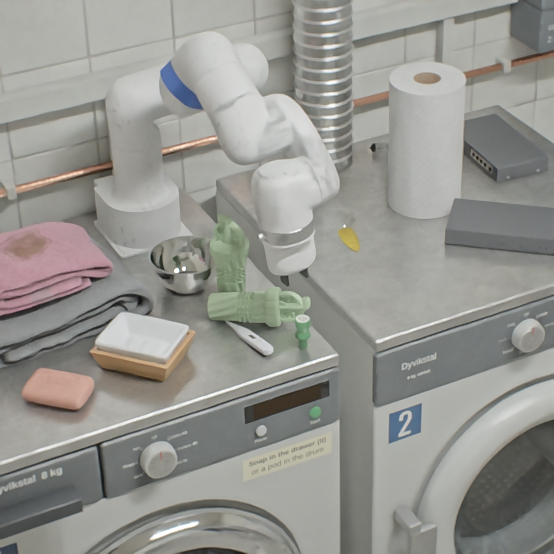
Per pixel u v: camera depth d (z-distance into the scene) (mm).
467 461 2403
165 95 2192
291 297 2256
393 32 2764
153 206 2441
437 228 2505
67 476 2087
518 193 2596
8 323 2208
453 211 2492
